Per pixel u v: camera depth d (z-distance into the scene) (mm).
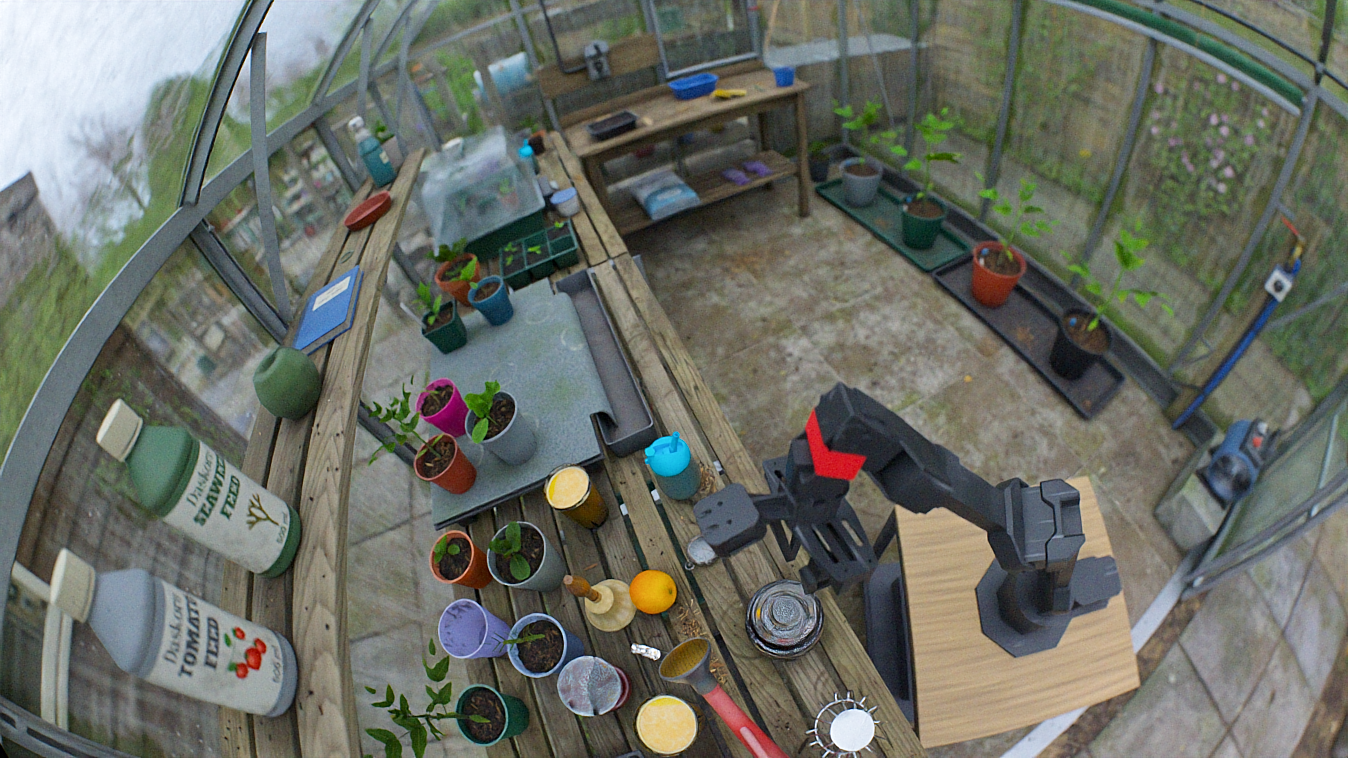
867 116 2122
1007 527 372
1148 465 1210
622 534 695
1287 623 544
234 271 418
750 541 339
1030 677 535
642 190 2301
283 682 178
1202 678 652
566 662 511
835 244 2352
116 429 132
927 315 1915
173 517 166
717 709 396
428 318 953
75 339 143
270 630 203
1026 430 1456
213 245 380
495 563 595
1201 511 875
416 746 337
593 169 1891
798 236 2450
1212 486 873
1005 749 805
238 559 216
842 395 327
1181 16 638
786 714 480
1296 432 676
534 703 528
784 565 621
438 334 910
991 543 383
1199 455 1043
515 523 610
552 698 530
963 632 625
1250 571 771
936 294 1991
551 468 715
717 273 2345
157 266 266
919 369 1736
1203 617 783
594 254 1235
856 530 361
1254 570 763
